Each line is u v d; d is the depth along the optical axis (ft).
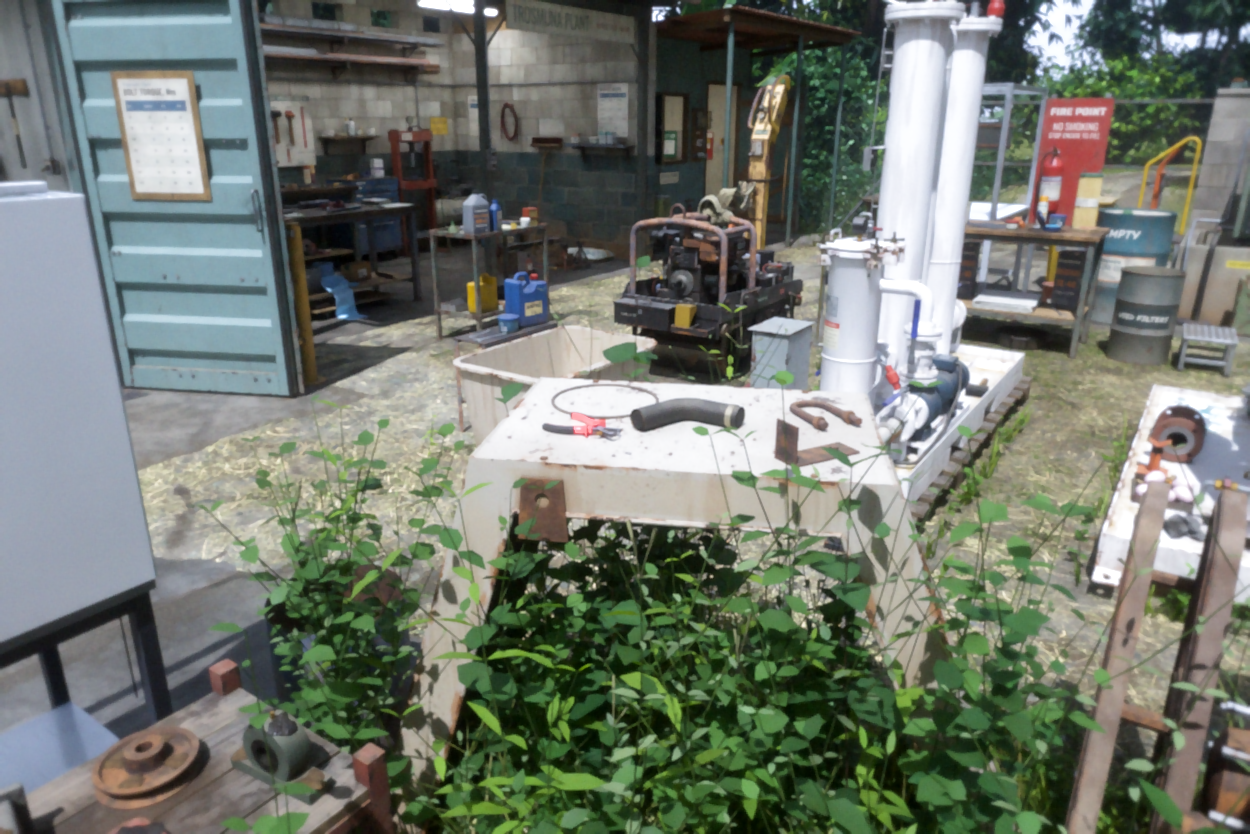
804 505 5.087
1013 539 4.326
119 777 4.616
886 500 4.991
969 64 14.054
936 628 4.762
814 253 35.267
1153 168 32.813
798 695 4.901
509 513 5.425
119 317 17.021
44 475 4.834
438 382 18.055
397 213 24.758
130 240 16.600
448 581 5.682
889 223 13.081
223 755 4.916
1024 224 20.338
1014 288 27.050
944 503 12.392
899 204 12.916
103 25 15.234
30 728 6.700
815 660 5.035
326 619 5.415
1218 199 25.849
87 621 5.233
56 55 15.504
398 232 33.342
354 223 30.883
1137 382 18.067
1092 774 5.230
